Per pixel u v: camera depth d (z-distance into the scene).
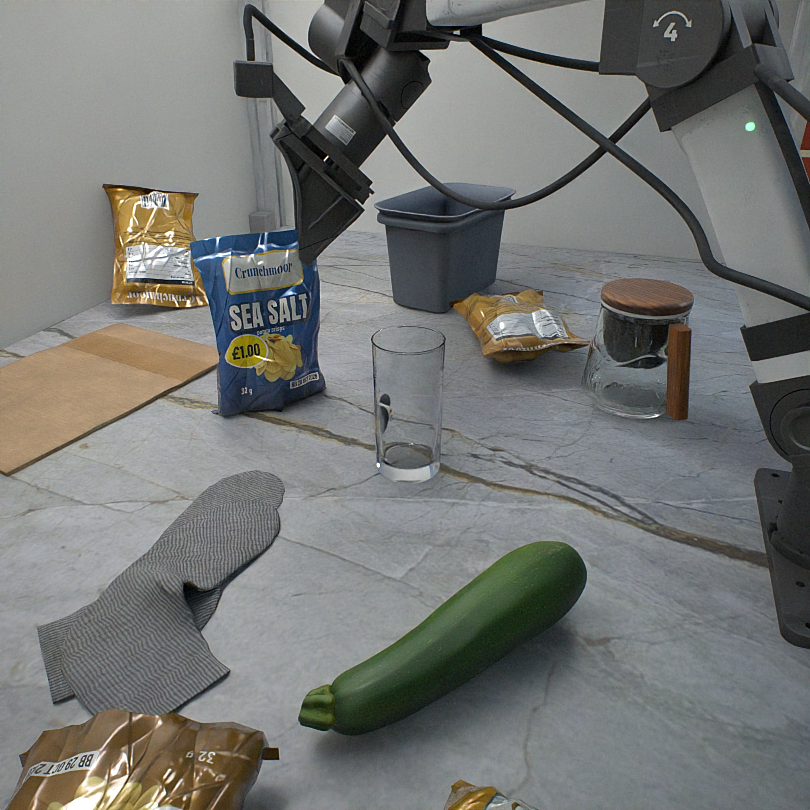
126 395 0.745
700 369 0.808
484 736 0.387
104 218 0.997
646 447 0.657
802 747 0.381
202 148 1.189
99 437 0.676
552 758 0.375
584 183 1.205
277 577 0.501
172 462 0.636
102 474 0.619
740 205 0.453
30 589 0.491
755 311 0.467
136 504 0.579
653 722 0.395
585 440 0.668
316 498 0.586
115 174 1.005
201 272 0.657
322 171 0.634
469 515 0.565
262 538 0.534
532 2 0.511
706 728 0.391
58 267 0.931
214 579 0.491
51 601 0.481
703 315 0.963
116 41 0.970
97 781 0.317
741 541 0.535
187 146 1.150
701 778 0.365
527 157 1.217
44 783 0.318
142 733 0.339
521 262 1.188
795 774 0.367
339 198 0.650
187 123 1.141
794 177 0.411
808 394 0.454
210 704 0.406
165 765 0.316
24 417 0.703
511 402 0.737
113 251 1.024
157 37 1.046
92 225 0.977
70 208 0.936
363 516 0.564
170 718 0.345
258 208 1.382
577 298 1.026
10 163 0.839
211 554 0.514
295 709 0.403
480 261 1.010
